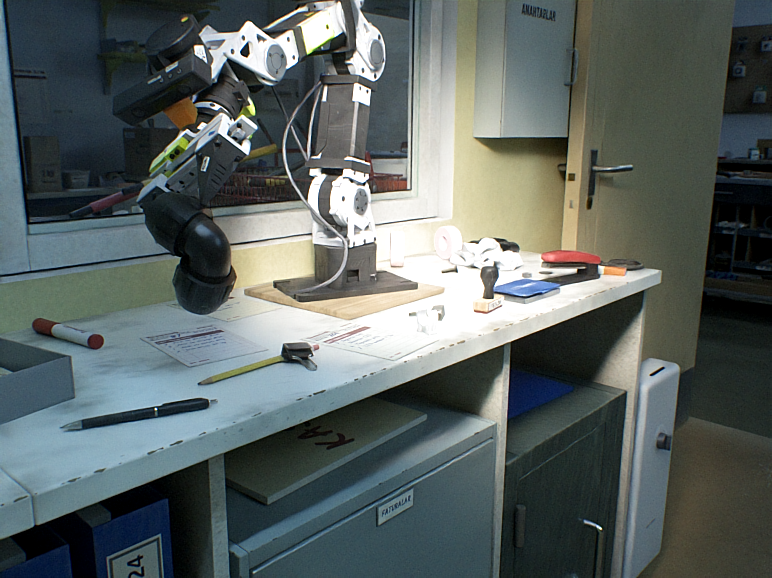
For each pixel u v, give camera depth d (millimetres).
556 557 1307
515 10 1542
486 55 1575
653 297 2284
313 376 776
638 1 1874
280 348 873
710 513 2101
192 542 718
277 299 1094
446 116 1591
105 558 640
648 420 1556
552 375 1516
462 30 1545
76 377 767
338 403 755
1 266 957
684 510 2117
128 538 653
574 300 1130
